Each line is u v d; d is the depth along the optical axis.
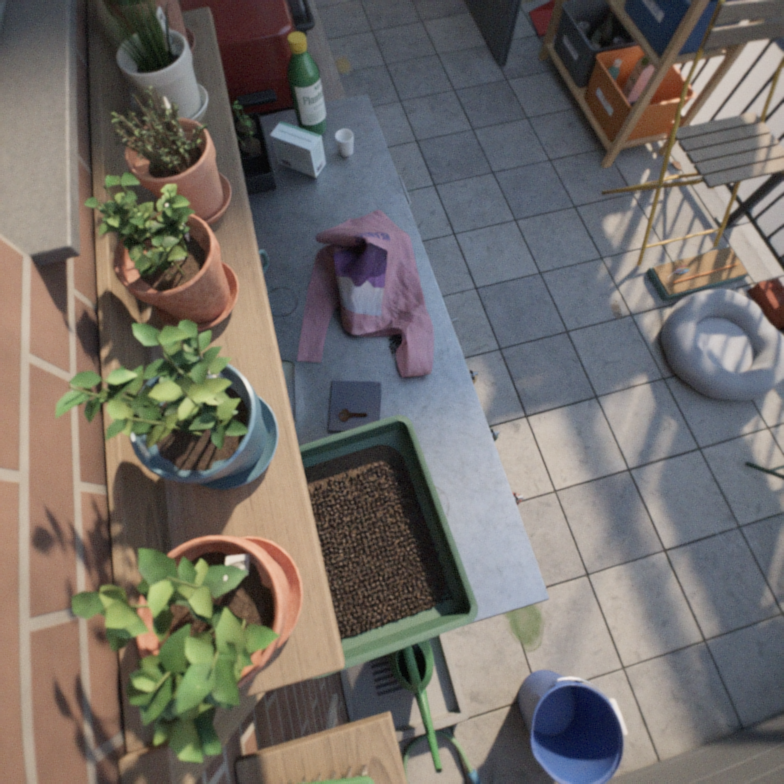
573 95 2.280
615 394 1.721
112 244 0.548
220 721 0.448
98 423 0.456
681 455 1.641
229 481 0.496
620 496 1.590
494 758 1.330
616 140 1.968
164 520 0.491
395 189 0.996
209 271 0.484
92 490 0.418
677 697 1.376
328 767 0.540
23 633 0.300
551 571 1.508
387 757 0.543
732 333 1.756
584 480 1.611
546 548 1.534
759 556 1.513
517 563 0.729
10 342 0.360
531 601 0.709
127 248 0.465
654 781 1.217
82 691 0.338
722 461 1.627
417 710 1.346
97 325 0.503
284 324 0.884
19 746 0.271
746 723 1.347
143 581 0.302
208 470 0.417
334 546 0.657
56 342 0.421
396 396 0.830
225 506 0.496
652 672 1.401
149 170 0.561
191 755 0.280
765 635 1.430
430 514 0.672
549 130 2.193
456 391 0.832
